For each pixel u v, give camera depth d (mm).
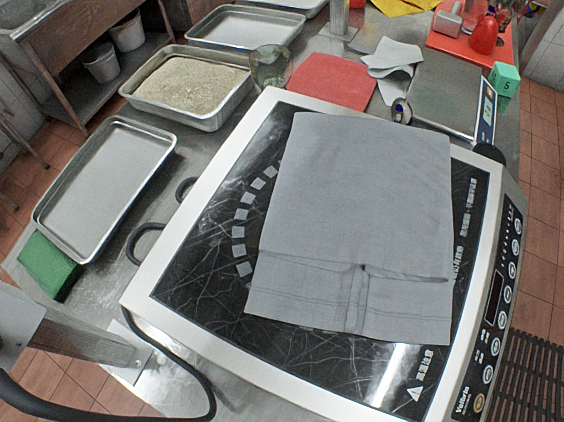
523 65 1794
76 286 519
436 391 296
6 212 1627
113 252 548
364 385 309
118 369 442
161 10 1890
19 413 1076
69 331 311
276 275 372
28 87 1765
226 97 627
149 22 2158
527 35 2124
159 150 653
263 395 420
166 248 405
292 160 441
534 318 1119
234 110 691
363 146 446
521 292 1184
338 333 339
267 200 427
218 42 758
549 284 1179
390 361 318
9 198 1679
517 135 608
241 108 692
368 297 346
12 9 1394
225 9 877
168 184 609
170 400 421
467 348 314
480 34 691
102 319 487
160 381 436
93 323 484
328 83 703
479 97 587
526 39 2094
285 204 409
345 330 338
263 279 370
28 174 1758
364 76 704
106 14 1536
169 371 443
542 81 1801
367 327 331
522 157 1523
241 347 340
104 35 2158
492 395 1000
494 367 329
